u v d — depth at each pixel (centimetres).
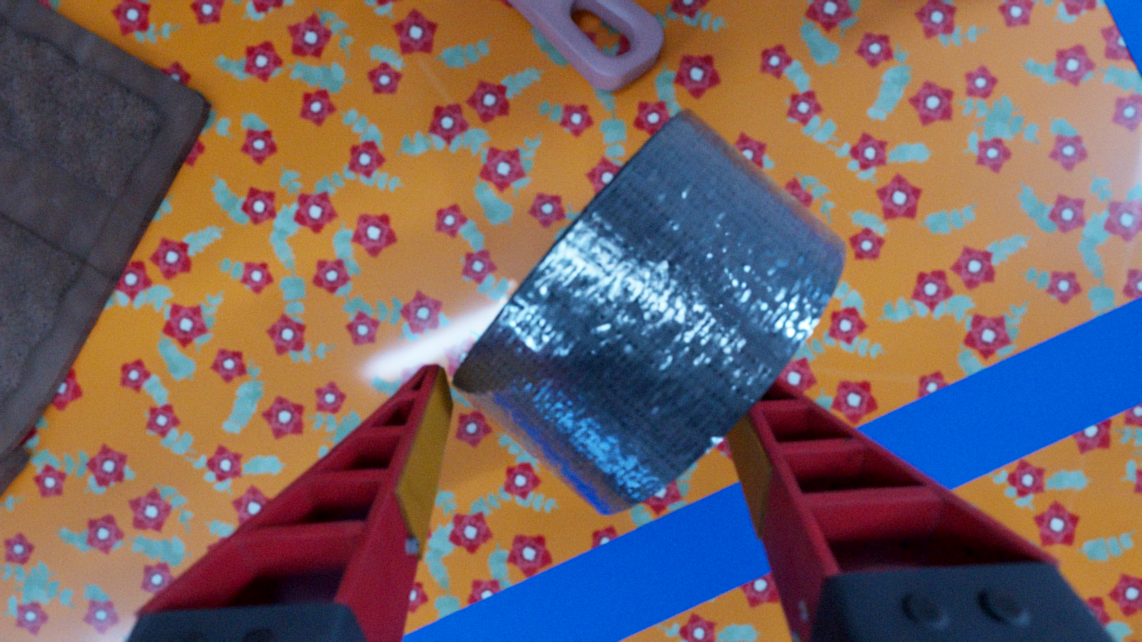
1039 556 7.8
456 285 20.5
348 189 20.6
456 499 20.6
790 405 11.3
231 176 20.6
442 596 20.7
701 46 20.3
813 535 8.4
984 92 20.1
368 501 10.7
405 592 10.4
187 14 20.6
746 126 20.3
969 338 20.2
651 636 20.5
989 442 20.2
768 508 10.3
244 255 20.7
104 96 20.3
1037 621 7.1
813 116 20.2
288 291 20.7
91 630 21.0
